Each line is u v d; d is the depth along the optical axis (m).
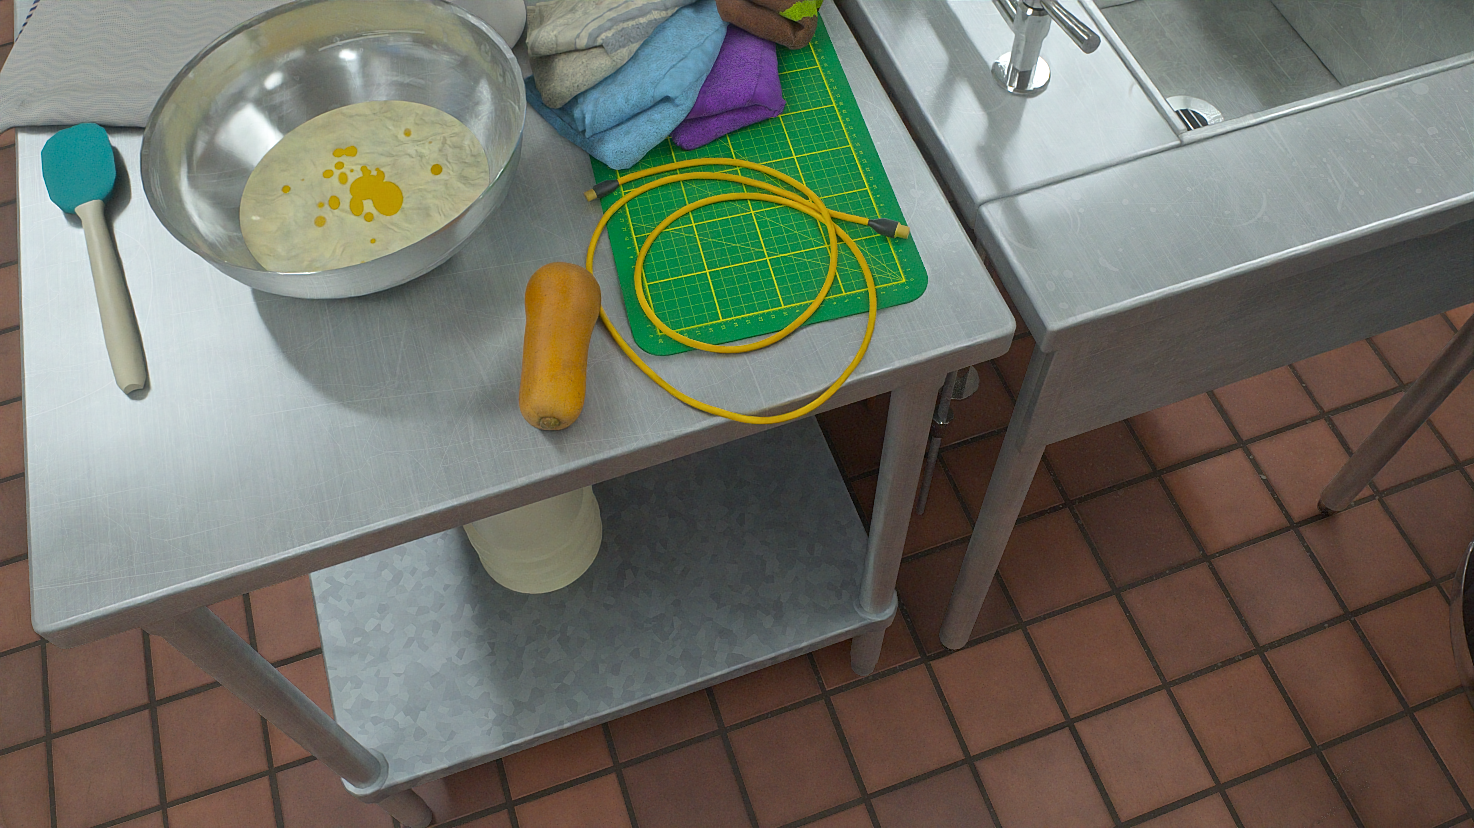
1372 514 1.826
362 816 1.629
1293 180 1.000
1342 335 1.220
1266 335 1.153
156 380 0.922
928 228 0.981
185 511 0.863
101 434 0.898
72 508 0.866
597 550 1.536
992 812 1.616
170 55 1.098
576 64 1.009
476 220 0.894
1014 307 2.037
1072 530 1.824
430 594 1.514
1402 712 1.671
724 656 1.465
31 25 1.130
